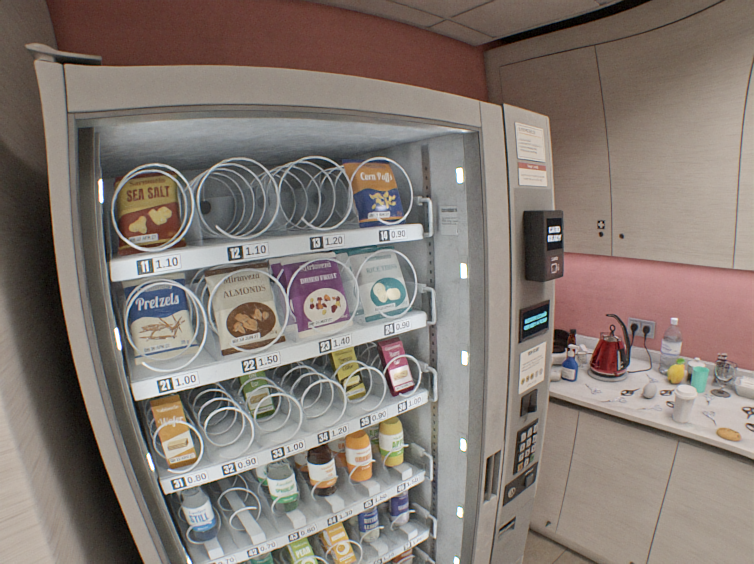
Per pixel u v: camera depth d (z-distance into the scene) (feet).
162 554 1.392
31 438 1.122
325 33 4.648
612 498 4.736
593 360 5.686
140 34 3.340
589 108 5.113
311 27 4.518
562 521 5.472
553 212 2.490
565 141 5.581
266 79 1.465
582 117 5.246
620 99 4.678
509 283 2.549
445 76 5.941
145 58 3.430
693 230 4.245
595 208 5.416
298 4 4.346
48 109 1.009
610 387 5.273
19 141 1.528
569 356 5.653
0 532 1.001
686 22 3.790
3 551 1.012
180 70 1.255
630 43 4.322
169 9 3.456
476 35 5.785
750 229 3.683
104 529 1.814
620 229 5.147
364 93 1.742
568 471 5.354
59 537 1.157
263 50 4.219
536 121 2.552
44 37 2.470
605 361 5.478
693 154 4.047
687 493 3.865
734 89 3.577
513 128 2.401
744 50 3.482
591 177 5.366
